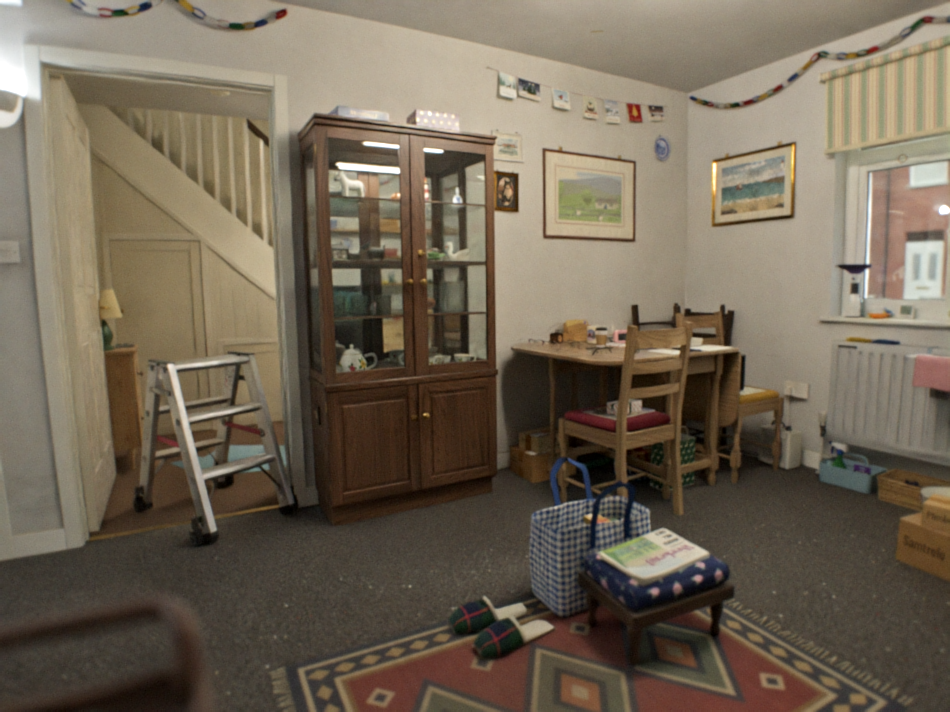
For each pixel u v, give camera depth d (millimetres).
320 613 1821
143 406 4027
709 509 2623
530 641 1655
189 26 2301
